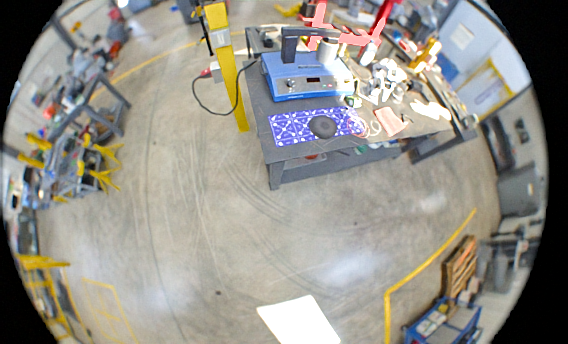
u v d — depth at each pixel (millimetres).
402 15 1046
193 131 1674
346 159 1410
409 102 822
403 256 1328
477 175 1685
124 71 2155
